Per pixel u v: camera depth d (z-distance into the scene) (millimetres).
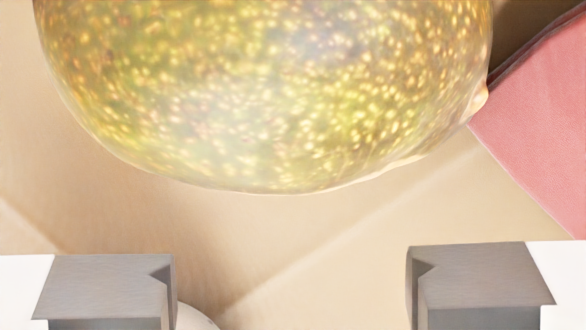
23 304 110
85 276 116
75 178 364
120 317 108
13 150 364
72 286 114
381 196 343
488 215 338
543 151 310
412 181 338
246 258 364
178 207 361
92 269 118
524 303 109
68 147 359
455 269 116
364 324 366
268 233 358
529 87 302
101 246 375
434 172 335
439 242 346
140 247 372
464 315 108
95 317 108
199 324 363
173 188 358
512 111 307
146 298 112
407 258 123
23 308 110
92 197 366
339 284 361
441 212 341
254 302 372
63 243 378
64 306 110
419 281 114
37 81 350
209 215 360
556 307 108
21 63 348
